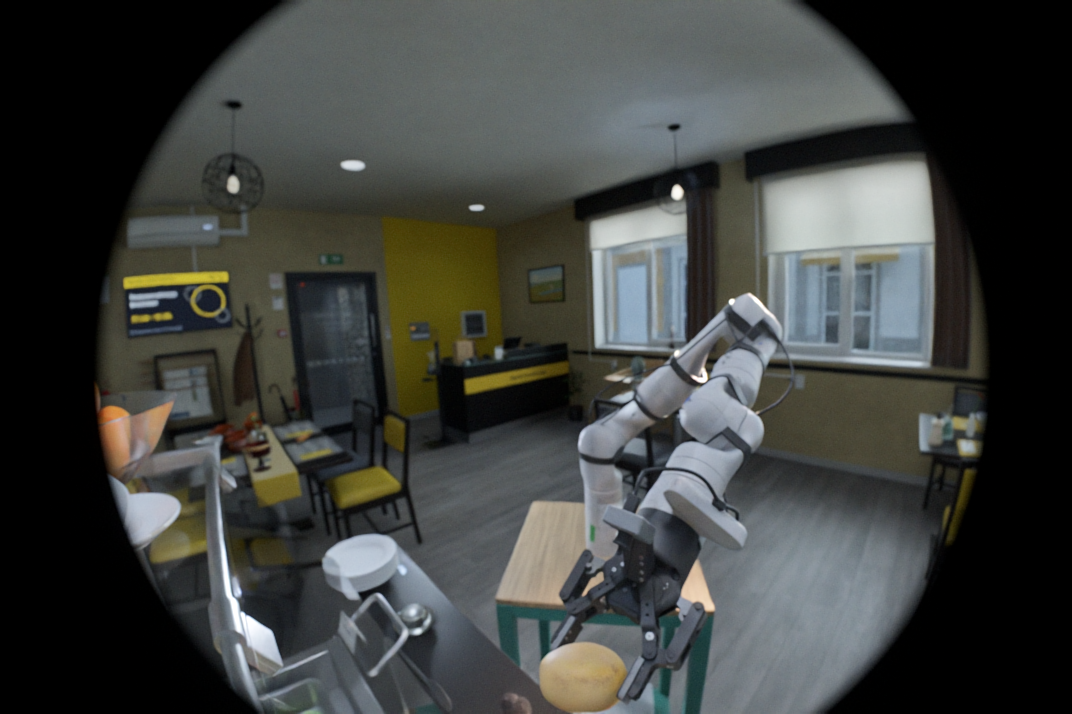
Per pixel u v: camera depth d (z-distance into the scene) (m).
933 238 2.444
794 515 2.567
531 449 4.186
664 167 3.728
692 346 0.742
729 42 1.760
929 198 2.405
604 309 5.159
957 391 2.406
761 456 3.644
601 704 0.285
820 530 2.349
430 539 2.568
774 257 3.542
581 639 1.692
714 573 2.073
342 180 3.564
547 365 5.150
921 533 2.095
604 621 0.779
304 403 4.382
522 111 2.526
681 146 3.196
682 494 0.352
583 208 4.732
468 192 4.301
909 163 2.461
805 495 2.822
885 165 2.603
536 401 5.067
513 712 0.504
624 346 4.937
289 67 1.741
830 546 2.170
